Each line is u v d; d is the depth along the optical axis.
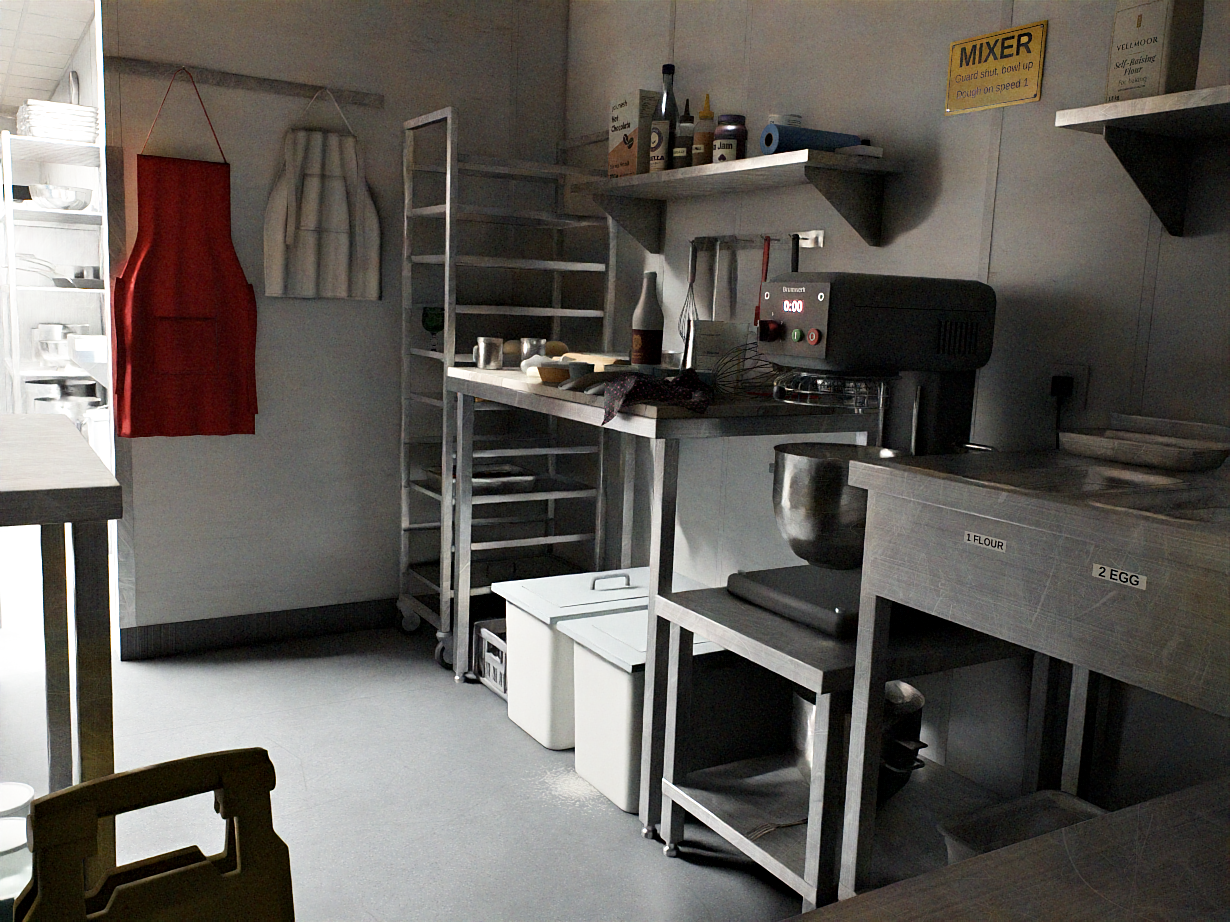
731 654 2.438
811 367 1.975
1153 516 1.283
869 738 1.718
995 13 2.196
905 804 2.159
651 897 2.079
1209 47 1.829
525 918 1.992
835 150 2.414
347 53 3.344
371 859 2.178
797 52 2.711
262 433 3.377
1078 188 2.049
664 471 2.183
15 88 9.239
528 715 2.815
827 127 2.628
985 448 2.040
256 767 1.163
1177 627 1.242
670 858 2.227
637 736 2.375
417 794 2.466
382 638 3.564
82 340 4.676
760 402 2.331
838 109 2.593
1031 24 2.121
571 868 2.172
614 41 3.454
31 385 6.077
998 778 2.267
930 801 2.177
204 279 3.179
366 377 3.521
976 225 2.256
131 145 3.077
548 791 2.506
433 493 3.319
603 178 3.548
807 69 2.682
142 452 3.208
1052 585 1.382
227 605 3.400
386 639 3.555
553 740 2.727
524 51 3.638
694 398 2.227
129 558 3.231
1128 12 1.753
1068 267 2.074
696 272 3.120
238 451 3.348
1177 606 1.241
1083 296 2.049
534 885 2.105
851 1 2.543
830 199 2.397
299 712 2.916
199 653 3.352
